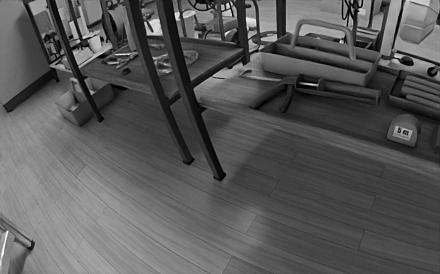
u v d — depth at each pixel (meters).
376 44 1.314
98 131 0.739
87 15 1.577
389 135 0.560
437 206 0.848
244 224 0.663
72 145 0.644
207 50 0.797
